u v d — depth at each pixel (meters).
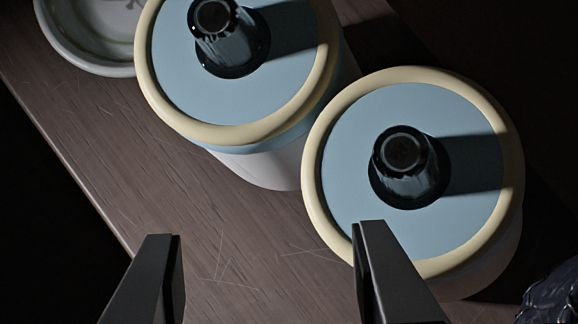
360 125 0.422
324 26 0.431
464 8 0.546
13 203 1.379
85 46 0.569
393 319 0.235
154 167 0.564
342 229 0.415
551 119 0.527
